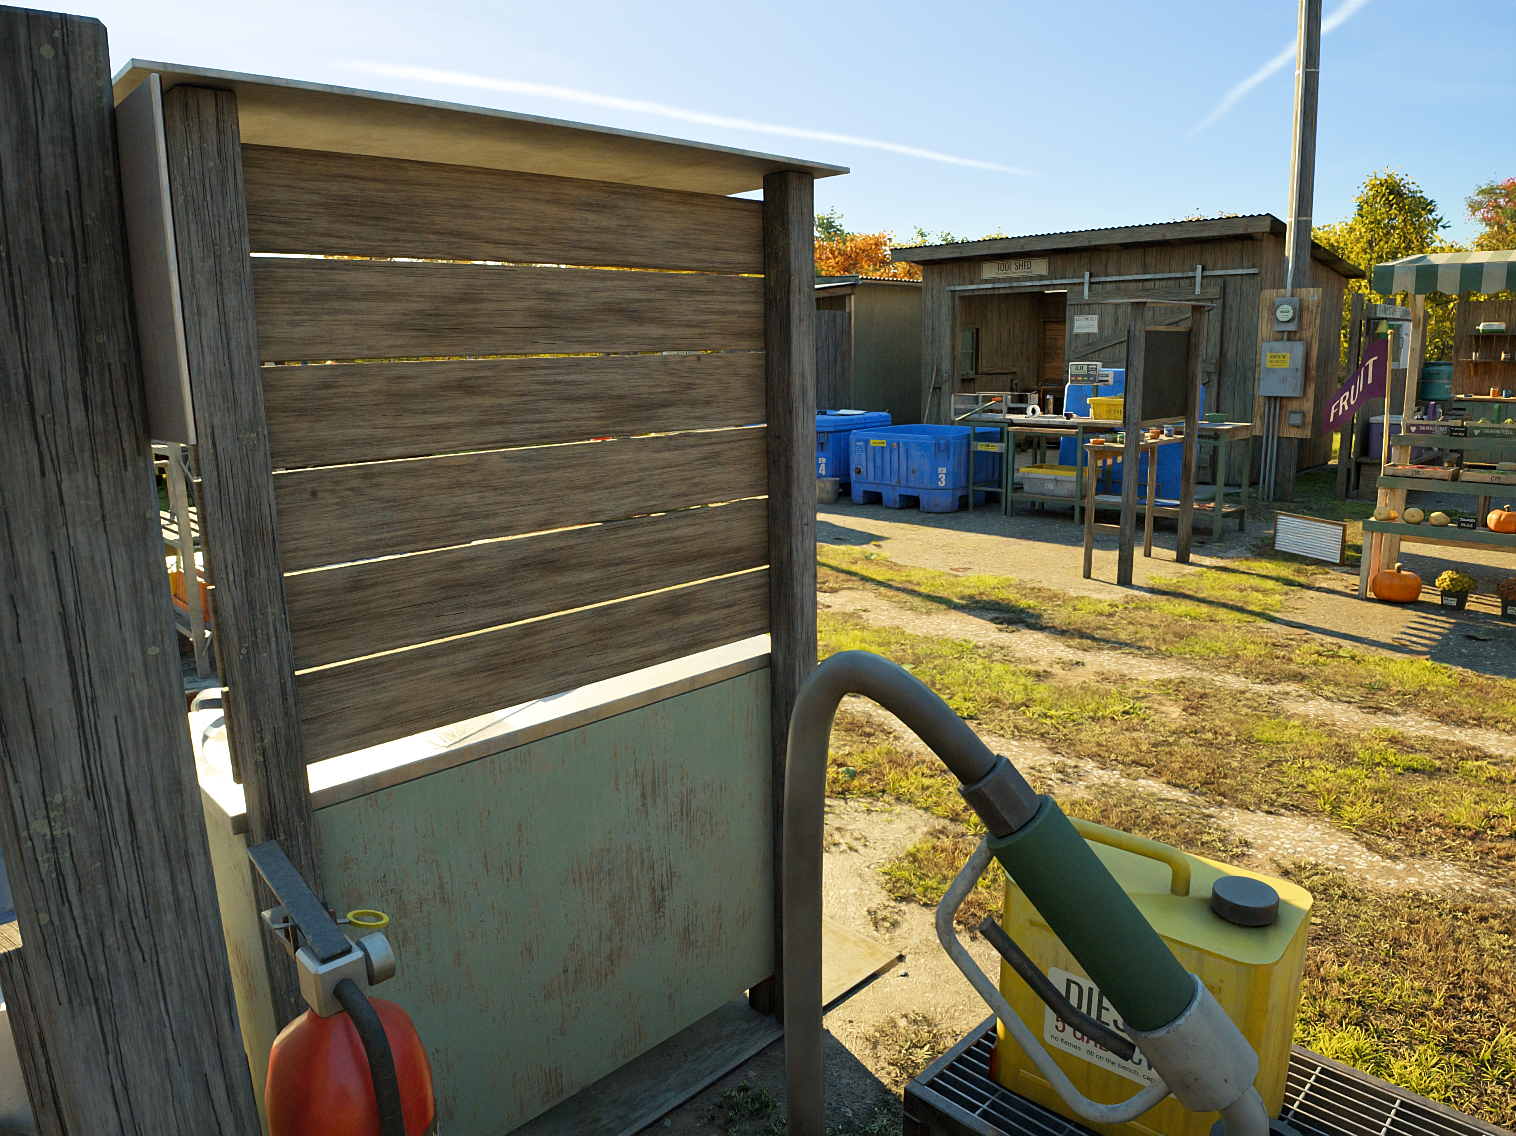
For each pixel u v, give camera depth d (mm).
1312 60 8551
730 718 1971
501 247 1493
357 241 1341
